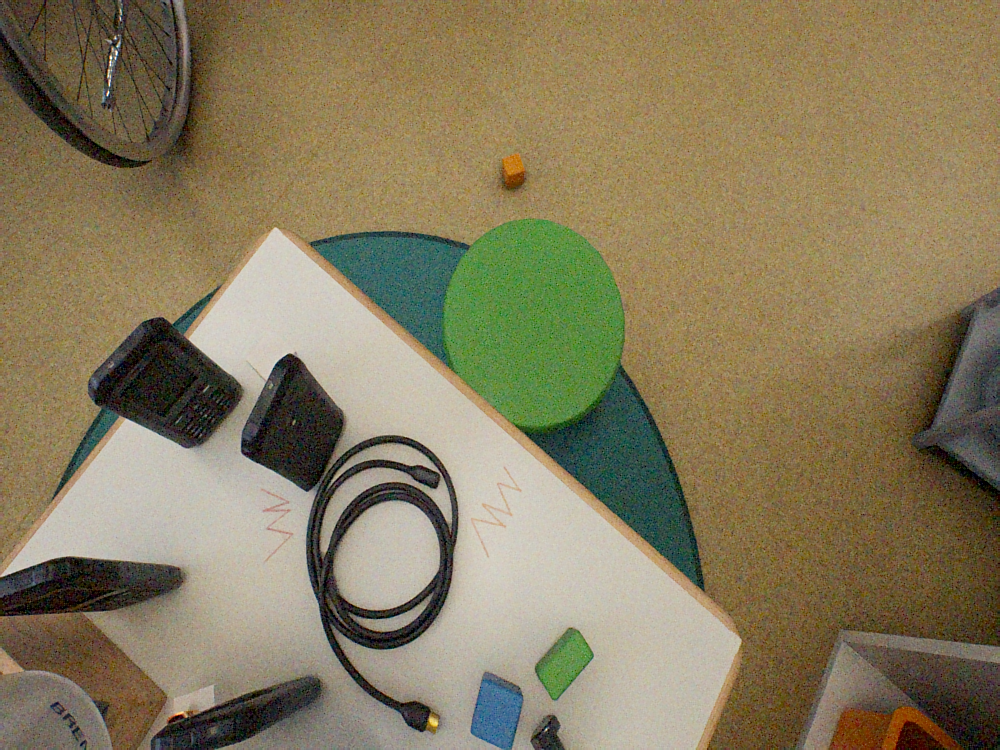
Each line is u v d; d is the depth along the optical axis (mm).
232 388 457
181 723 297
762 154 1172
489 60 1237
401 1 1285
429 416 474
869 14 1278
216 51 1243
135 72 1226
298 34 1257
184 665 420
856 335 1059
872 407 1019
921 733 748
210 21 1266
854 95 1215
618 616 431
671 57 1242
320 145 1173
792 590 931
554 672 383
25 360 1040
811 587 932
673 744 406
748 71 1232
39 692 111
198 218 1125
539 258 761
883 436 1004
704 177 1155
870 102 1210
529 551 444
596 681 418
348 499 455
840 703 868
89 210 1129
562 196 1141
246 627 428
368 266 1089
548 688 381
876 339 1057
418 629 422
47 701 110
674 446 999
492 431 471
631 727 409
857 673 880
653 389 1028
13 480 978
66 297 1076
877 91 1218
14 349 1046
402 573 439
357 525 449
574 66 1234
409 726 409
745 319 1067
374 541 446
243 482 458
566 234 772
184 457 464
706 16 1276
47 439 999
